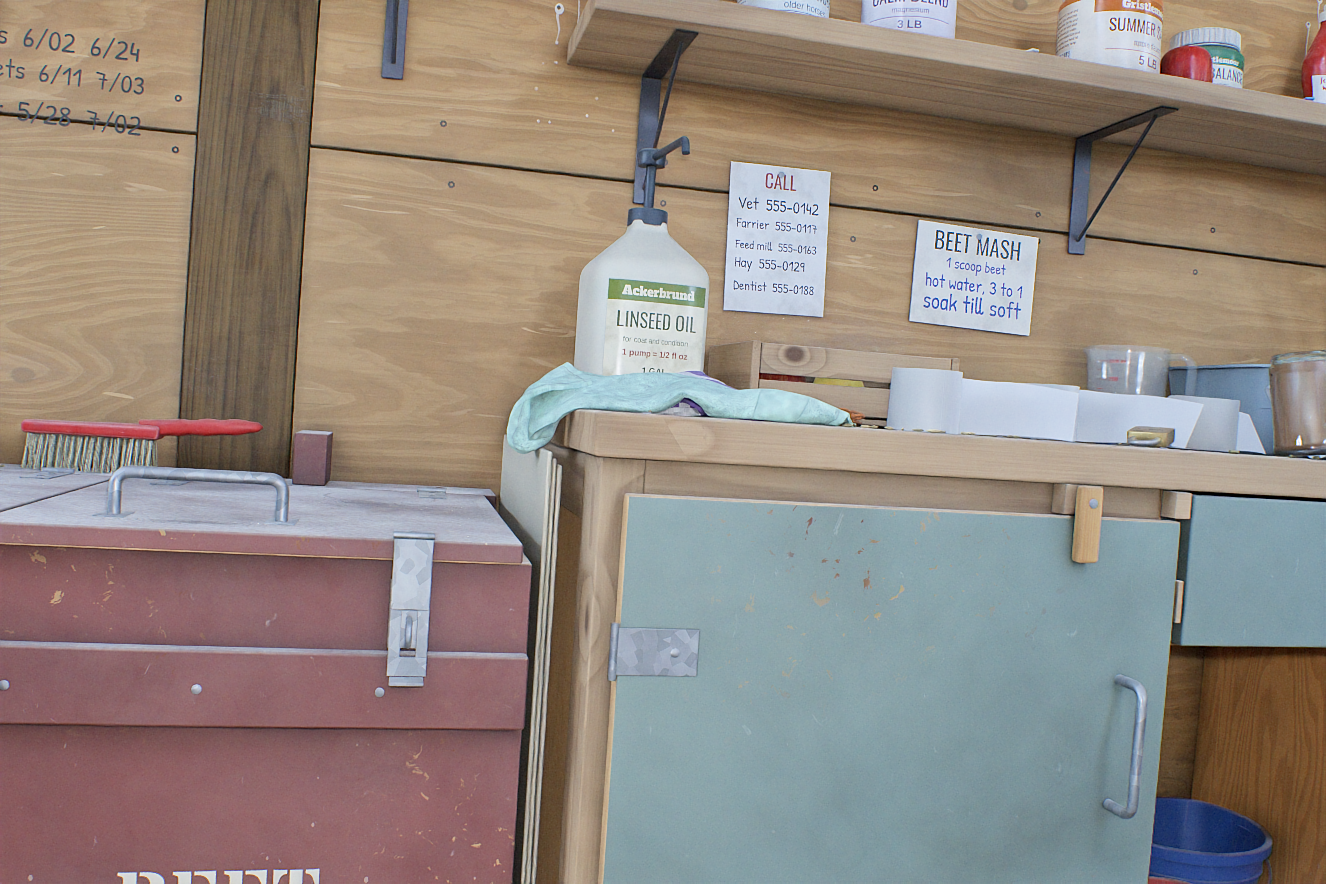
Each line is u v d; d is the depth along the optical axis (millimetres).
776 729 962
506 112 1498
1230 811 1660
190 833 913
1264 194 1775
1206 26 1738
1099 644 1031
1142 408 1268
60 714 869
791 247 1592
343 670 918
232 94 1418
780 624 959
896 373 1114
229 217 1424
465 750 962
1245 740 1679
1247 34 1756
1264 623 1073
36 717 865
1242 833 1631
